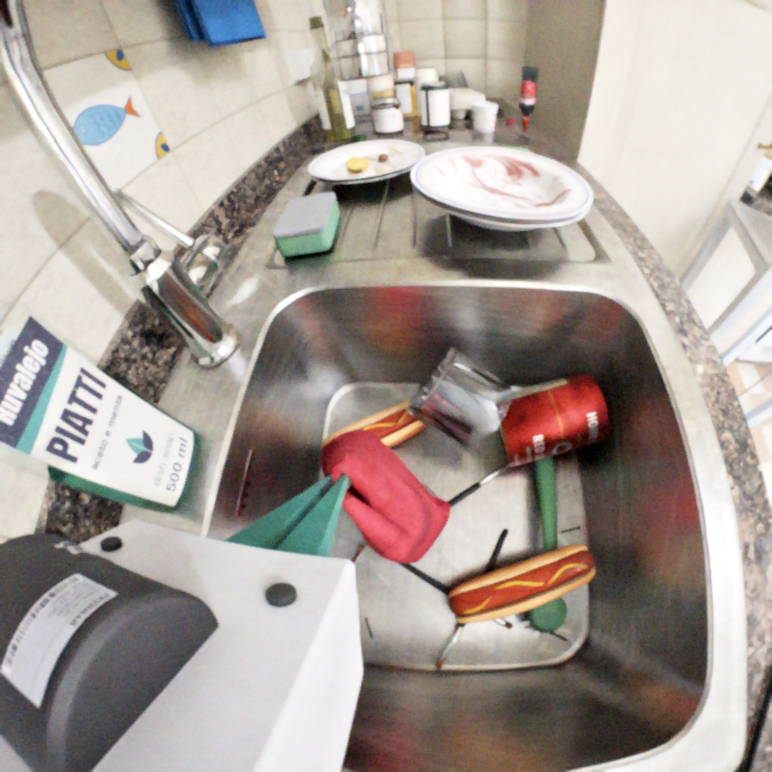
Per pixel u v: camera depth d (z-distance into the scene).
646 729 0.083
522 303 0.279
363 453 0.233
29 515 0.135
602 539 0.253
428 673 0.228
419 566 0.298
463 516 0.321
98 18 0.097
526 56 0.629
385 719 0.149
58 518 0.153
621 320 0.247
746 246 0.371
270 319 0.278
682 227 0.600
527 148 0.458
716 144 0.364
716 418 0.168
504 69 0.699
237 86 0.344
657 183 0.522
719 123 0.319
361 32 0.064
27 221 0.126
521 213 0.247
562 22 0.369
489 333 0.321
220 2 0.181
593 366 0.304
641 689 0.118
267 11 0.335
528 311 0.287
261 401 0.263
